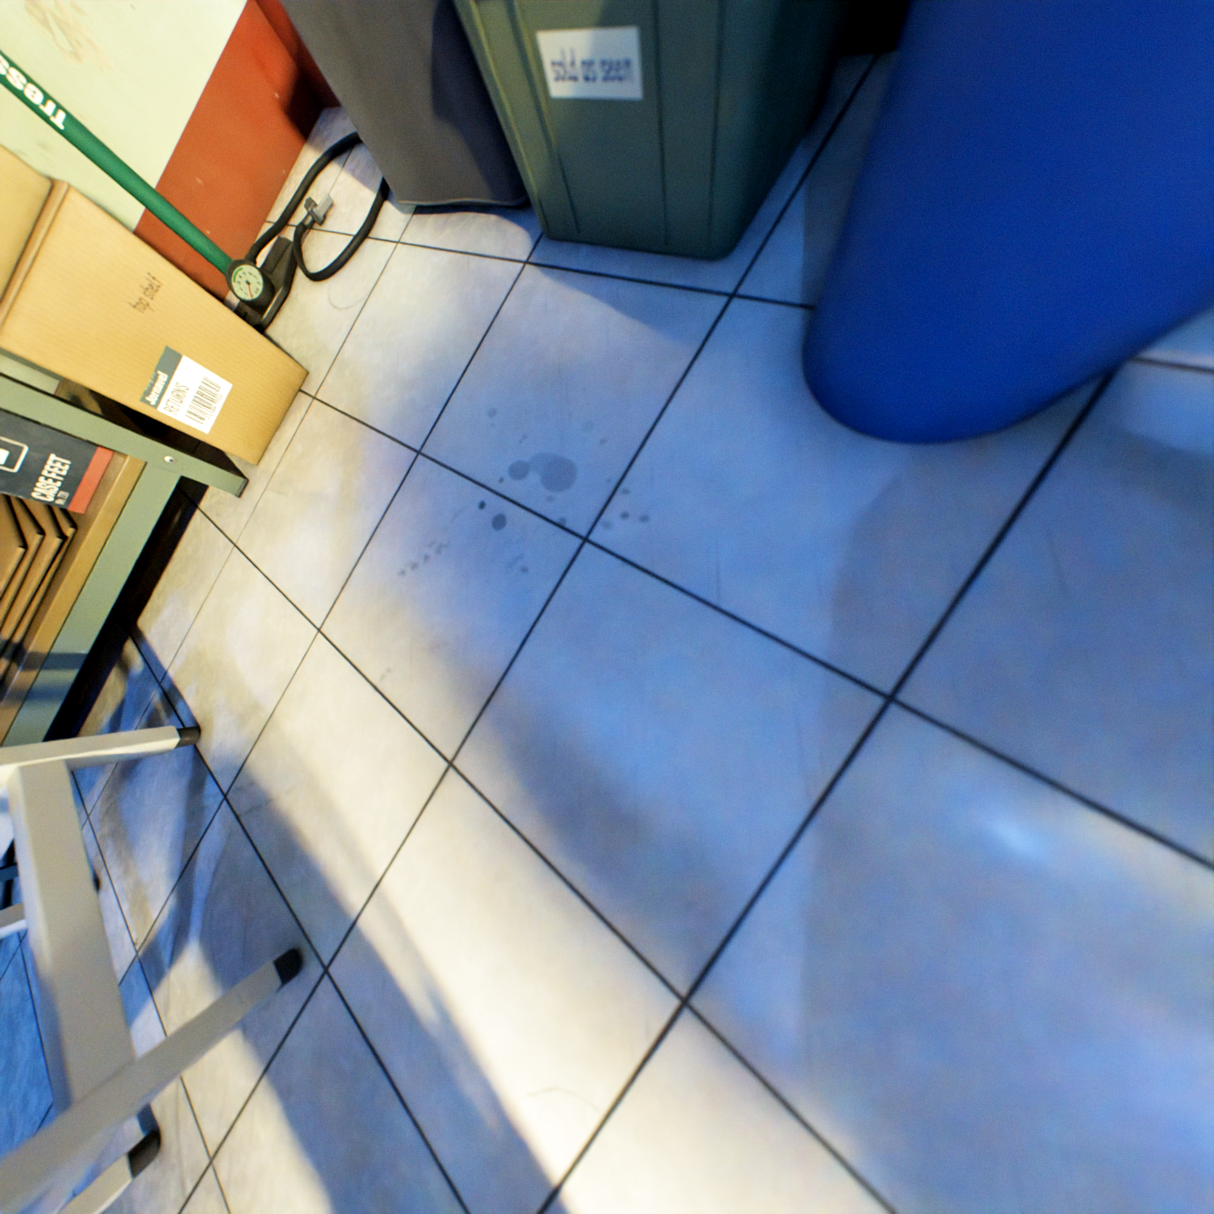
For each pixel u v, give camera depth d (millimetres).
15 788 318
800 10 198
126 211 518
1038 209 117
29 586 417
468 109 321
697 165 247
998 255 131
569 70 238
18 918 425
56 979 252
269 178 607
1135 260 118
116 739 391
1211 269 118
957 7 108
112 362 367
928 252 146
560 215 341
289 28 524
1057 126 103
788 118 251
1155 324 140
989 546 212
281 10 507
